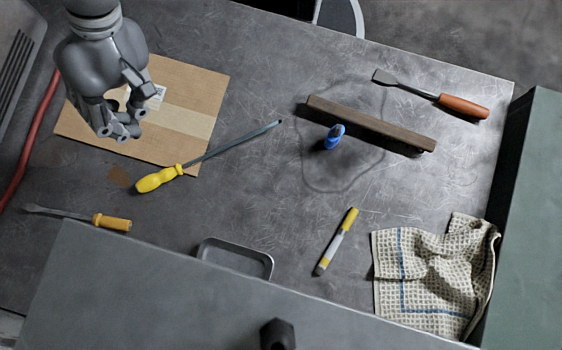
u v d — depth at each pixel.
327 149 0.946
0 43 0.849
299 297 0.394
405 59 0.979
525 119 0.919
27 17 0.900
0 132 0.920
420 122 0.957
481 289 0.859
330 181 0.936
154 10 0.997
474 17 1.962
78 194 0.931
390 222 0.923
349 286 0.902
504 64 1.927
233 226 0.921
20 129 0.953
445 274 0.870
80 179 0.936
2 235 0.917
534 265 0.848
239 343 0.387
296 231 0.919
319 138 0.950
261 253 0.881
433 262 0.874
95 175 0.937
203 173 0.938
